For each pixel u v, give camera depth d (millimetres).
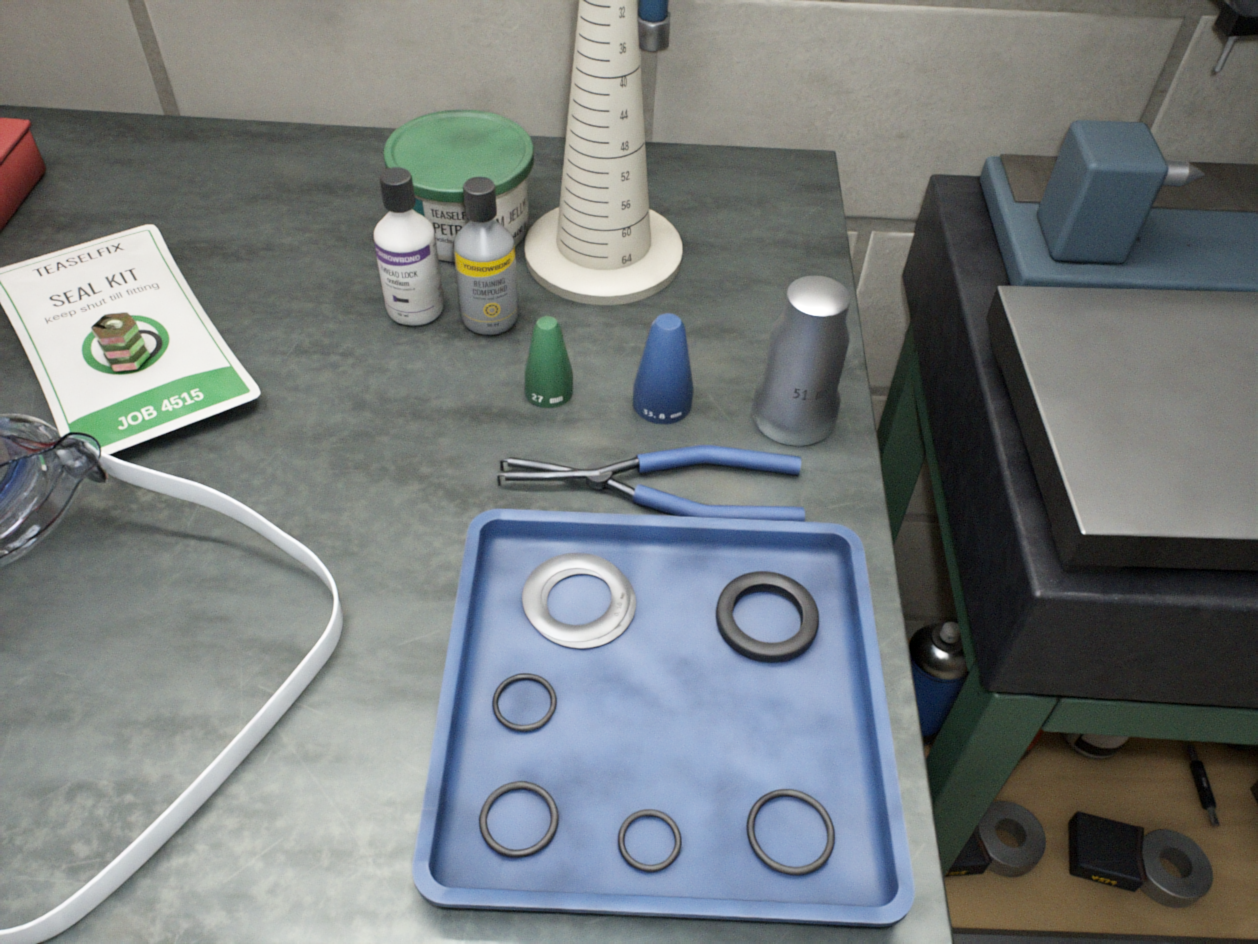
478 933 450
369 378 668
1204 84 847
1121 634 593
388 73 873
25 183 776
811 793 491
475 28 841
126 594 557
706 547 580
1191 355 640
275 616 550
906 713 523
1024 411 629
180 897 457
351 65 869
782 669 534
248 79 883
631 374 676
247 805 484
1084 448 588
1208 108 862
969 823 802
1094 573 582
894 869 453
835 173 831
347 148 836
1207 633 588
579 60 639
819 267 753
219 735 506
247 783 491
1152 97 858
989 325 692
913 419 966
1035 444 611
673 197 805
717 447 621
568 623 548
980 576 660
